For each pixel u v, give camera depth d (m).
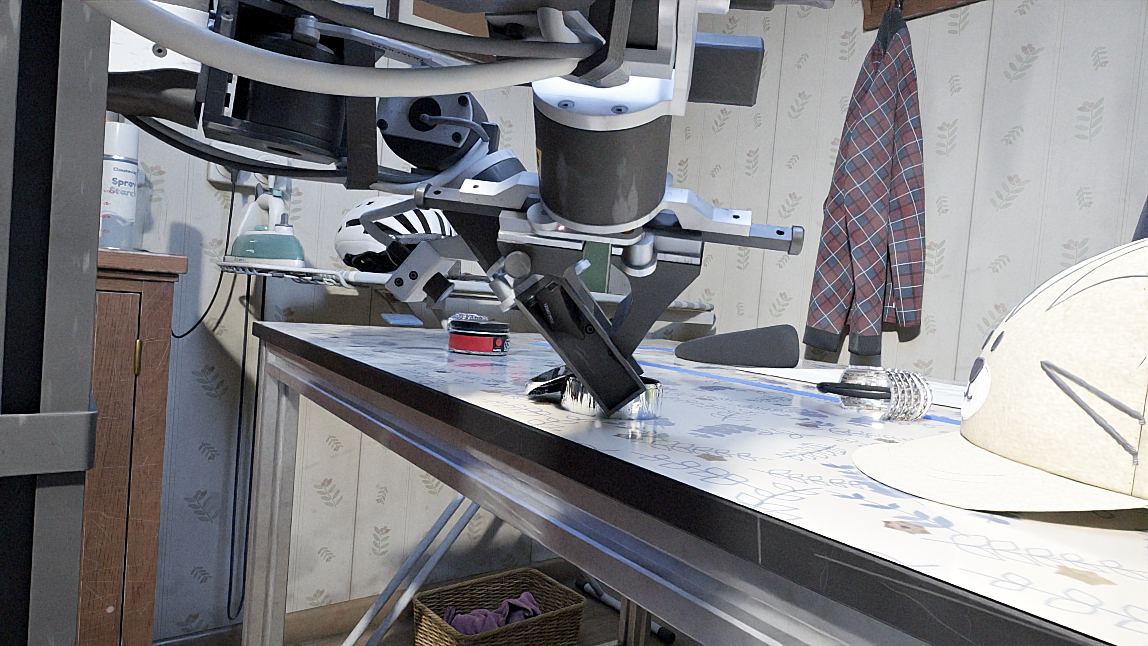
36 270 0.192
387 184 0.387
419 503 1.785
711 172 2.074
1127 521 0.253
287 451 0.885
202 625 1.492
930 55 1.578
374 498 1.709
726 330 2.005
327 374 0.656
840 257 1.641
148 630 1.033
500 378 0.518
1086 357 0.250
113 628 1.006
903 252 1.517
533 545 2.020
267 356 0.864
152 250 1.380
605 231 0.293
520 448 0.350
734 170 2.006
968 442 0.296
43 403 0.188
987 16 1.486
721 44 0.310
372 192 1.644
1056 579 0.186
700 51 0.312
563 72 0.200
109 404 0.981
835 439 0.375
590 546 0.316
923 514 0.240
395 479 1.739
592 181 0.275
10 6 0.177
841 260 1.638
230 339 1.481
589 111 0.256
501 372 0.556
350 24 0.159
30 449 0.185
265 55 0.154
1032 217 1.403
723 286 2.020
